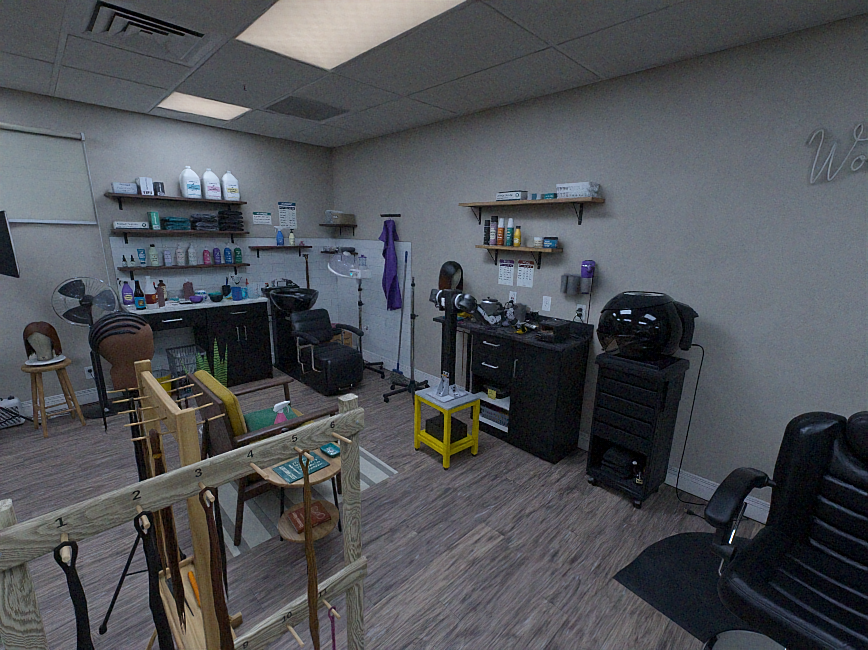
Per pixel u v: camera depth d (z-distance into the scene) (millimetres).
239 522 2060
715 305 2366
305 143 4711
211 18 1944
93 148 3455
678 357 2548
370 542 2144
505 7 1788
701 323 2430
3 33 2174
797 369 2152
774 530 1499
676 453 2645
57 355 3227
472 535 2208
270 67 2512
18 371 3387
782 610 1193
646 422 2345
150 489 673
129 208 3694
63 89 3045
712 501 1392
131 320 1491
